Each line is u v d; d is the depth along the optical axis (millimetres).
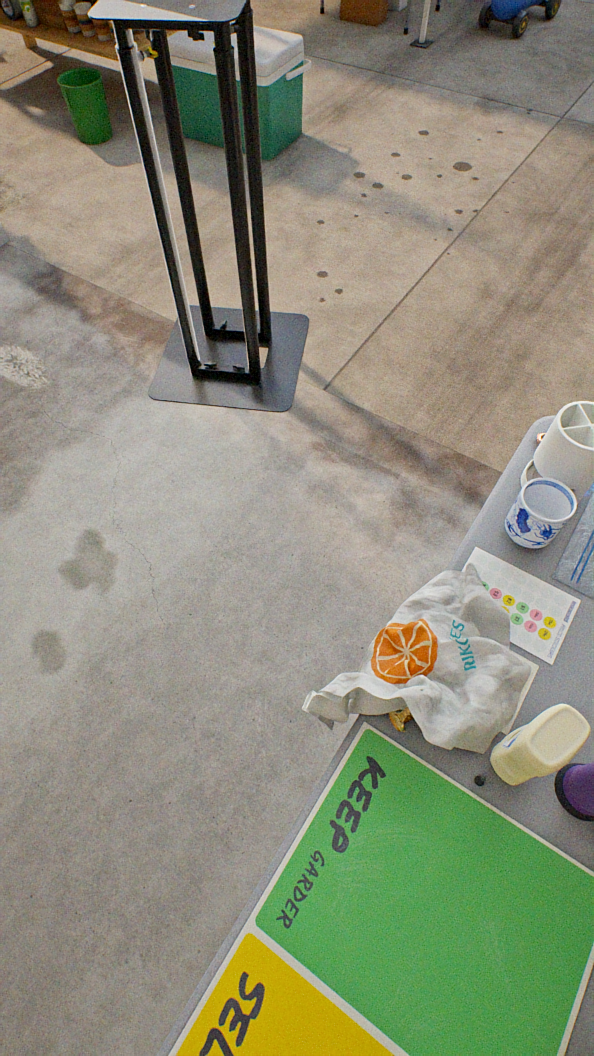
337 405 1927
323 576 1589
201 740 1366
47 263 2394
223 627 1517
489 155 2758
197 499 1738
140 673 1457
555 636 711
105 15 1129
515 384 1956
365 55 3403
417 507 1702
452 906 565
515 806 614
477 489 1730
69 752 1359
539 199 2547
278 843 1248
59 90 3266
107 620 1536
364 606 1538
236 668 1457
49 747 1366
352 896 571
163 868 1229
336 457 1809
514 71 3234
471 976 536
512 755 542
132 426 1901
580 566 763
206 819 1276
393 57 3377
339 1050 511
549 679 685
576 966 538
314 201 2588
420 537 1647
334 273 2306
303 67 2655
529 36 3482
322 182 2671
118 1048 1075
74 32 2888
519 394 1931
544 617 725
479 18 3514
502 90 3115
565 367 1992
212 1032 519
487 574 759
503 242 2386
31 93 3255
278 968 543
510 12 3384
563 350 2037
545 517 783
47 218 2573
